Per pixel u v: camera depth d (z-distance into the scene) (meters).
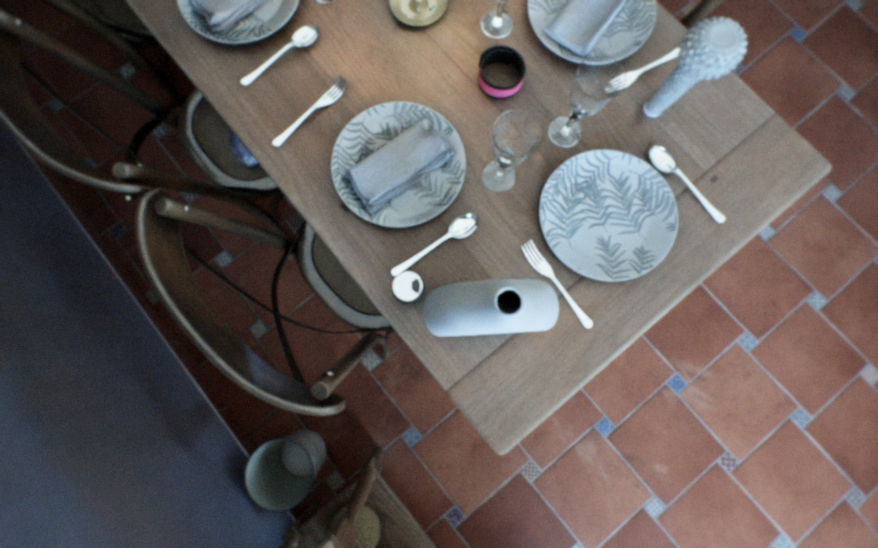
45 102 1.710
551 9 0.870
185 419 1.258
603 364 0.761
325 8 0.887
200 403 1.385
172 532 0.938
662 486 1.442
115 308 1.357
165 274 0.703
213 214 0.820
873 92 1.661
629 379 1.501
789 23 1.714
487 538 1.425
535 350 0.767
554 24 0.844
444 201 0.795
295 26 0.881
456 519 1.436
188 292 0.724
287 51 0.872
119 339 1.262
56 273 1.233
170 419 1.200
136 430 1.061
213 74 0.866
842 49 1.693
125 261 1.600
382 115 0.830
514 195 0.815
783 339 1.514
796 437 1.461
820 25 1.711
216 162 1.170
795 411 1.476
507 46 0.821
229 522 1.110
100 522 0.815
